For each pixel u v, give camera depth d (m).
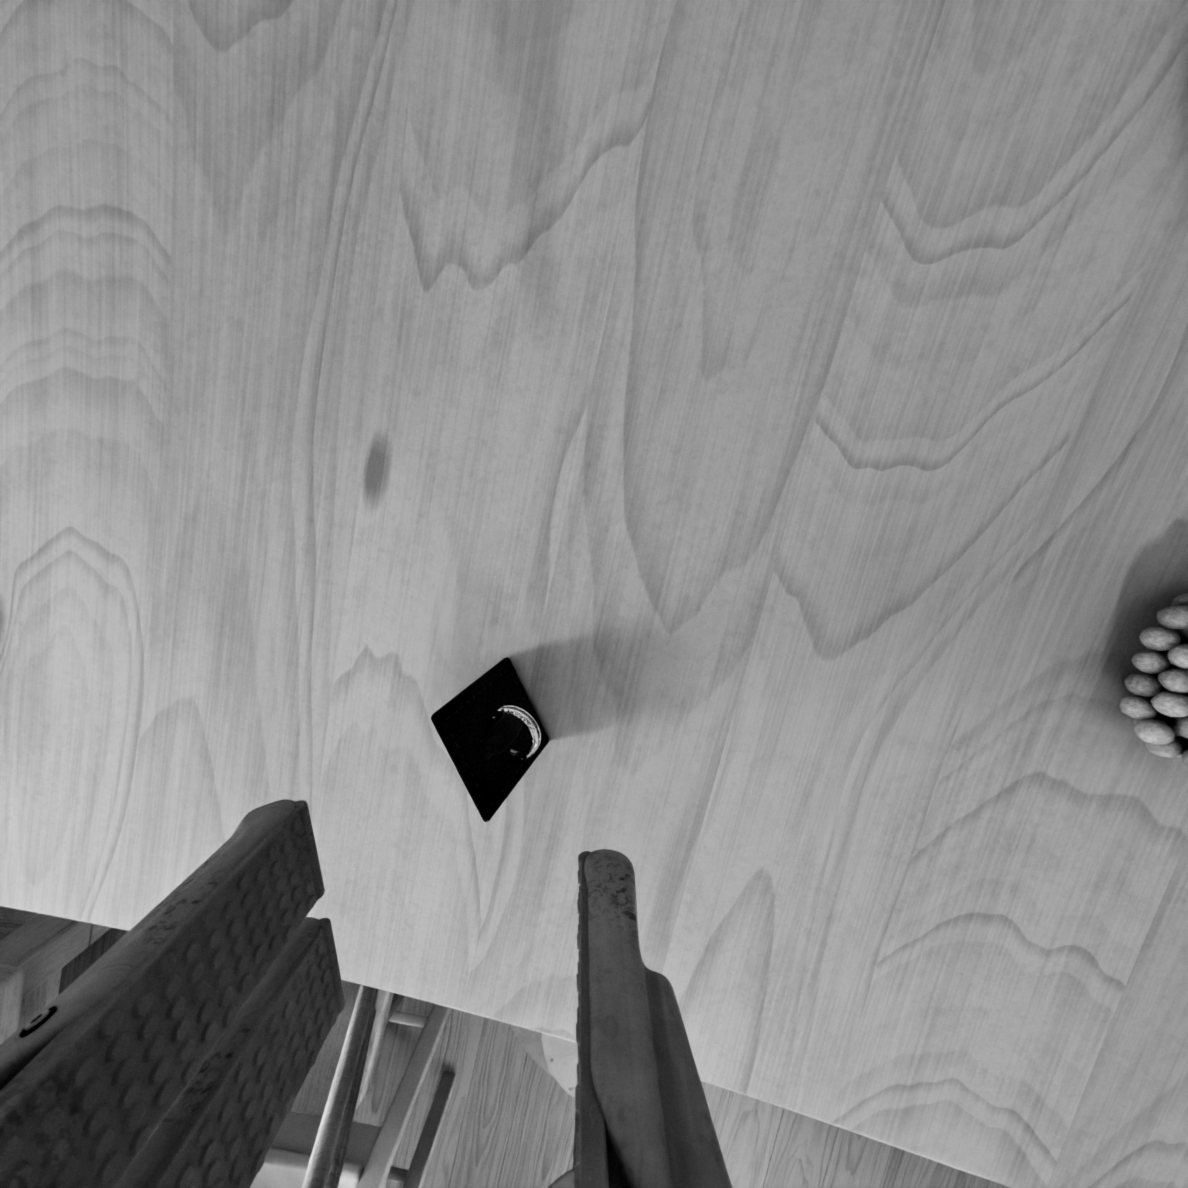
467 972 0.248
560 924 0.240
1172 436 0.189
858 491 0.200
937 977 0.227
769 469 0.202
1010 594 0.201
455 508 0.215
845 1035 0.235
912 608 0.205
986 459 0.195
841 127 0.183
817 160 0.185
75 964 1.401
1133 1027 0.223
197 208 0.206
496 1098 1.356
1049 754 0.209
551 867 0.236
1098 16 0.174
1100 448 0.191
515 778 0.198
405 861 0.242
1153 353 0.186
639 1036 0.082
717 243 0.192
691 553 0.209
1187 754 0.190
